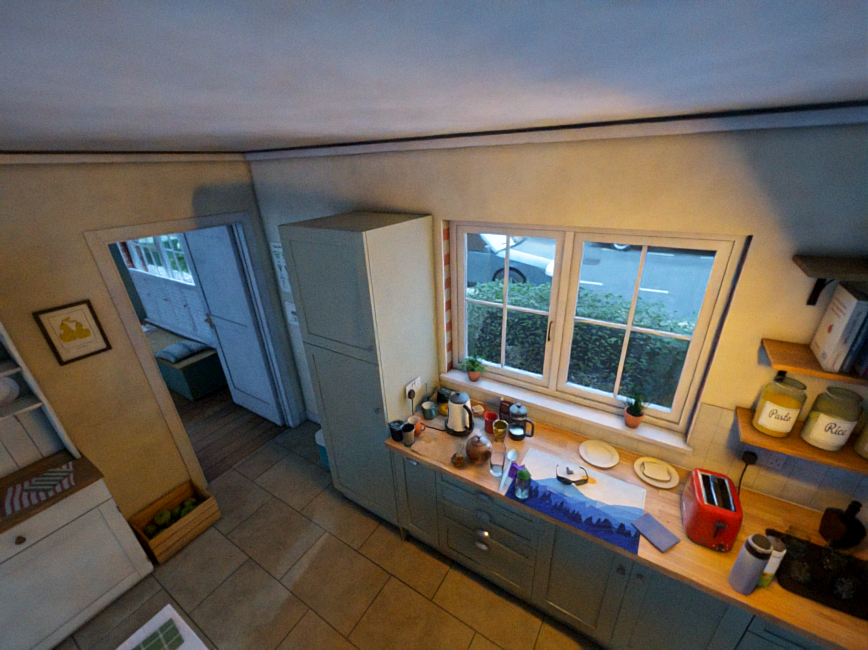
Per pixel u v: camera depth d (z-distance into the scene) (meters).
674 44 0.465
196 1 0.298
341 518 2.693
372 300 1.790
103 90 0.597
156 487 2.661
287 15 0.332
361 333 1.924
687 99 0.946
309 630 2.049
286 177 2.601
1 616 1.764
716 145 1.339
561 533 1.704
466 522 2.063
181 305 4.427
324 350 2.150
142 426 2.507
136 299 5.129
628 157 1.494
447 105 0.892
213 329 3.653
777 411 1.395
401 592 2.214
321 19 0.344
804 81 0.755
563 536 1.705
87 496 1.956
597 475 1.831
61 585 1.941
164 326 4.881
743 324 1.501
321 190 2.468
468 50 0.457
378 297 1.822
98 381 2.254
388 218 2.024
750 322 1.486
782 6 0.355
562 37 0.421
